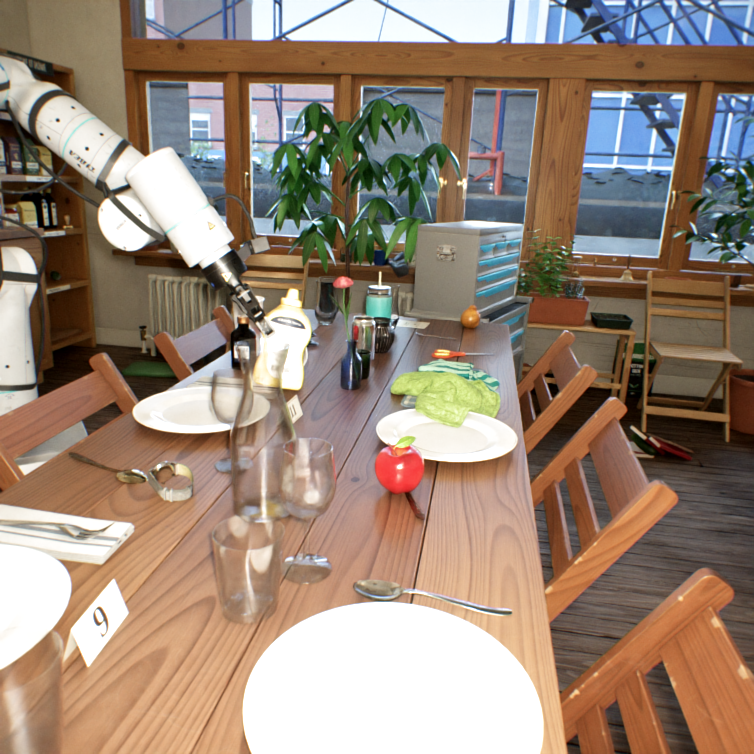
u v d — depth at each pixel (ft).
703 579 2.447
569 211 13.156
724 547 7.813
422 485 3.487
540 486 4.781
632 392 13.463
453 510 3.233
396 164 11.343
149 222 3.734
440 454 3.743
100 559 2.651
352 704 1.953
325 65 13.153
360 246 11.090
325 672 2.076
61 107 3.900
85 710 1.932
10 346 4.533
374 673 2.081
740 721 2.027
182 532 2.920
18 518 2.900
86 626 2.137
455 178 13.372
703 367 13.583
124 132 14.275
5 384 4.574
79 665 2.107
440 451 3.859
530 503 3.342
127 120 14.190
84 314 15.250
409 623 2.283
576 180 13.145
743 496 9.188
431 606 2.484
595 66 12.344
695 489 9.341
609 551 3.342
